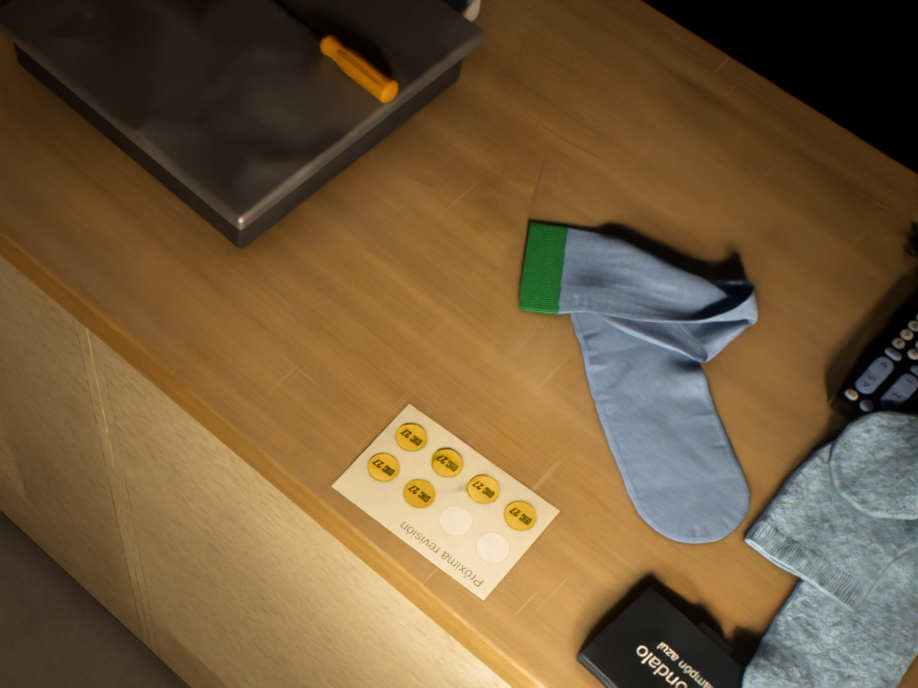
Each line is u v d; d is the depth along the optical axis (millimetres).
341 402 1095
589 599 1022
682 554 1038
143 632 1831
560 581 1028
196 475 1232
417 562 1034
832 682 986
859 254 1159
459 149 1207
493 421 1088
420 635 1101
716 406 1094
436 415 1090
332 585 1170
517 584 1027
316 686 1413
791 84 2433
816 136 1214
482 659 1036
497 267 1152
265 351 1115
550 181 1192
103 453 1397
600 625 1013
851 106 2411
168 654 1812
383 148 1207
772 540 1036
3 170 1195
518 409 1092
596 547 1040
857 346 1119
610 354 1110
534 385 1102
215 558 1363
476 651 1033
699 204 1181
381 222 1172
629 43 1261
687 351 1106
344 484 1062
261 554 1251
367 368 1109
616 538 1043
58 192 1185
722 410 1092
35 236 1165
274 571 1257
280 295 1139
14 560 2029
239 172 1108
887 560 1018
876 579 1016
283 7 1174
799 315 1132
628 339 1117
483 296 1139
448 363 1111
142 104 1139
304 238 1164
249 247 1160
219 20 1180
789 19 2425
